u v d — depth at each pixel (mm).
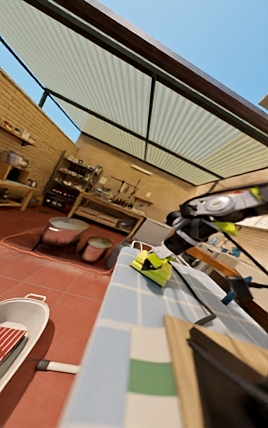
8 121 1290
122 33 669
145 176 2684
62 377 434
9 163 1392
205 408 79
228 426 74
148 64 761
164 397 84
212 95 779
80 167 2544
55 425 346
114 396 77
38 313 537
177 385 91
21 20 822
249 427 78
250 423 80
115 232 2536
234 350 137
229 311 226
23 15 786
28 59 1144
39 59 1088
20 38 963
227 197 165
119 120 1520
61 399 390
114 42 724
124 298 158
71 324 604
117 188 2711
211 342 129
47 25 786
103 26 663
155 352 110
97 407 70
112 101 1228
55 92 1461
